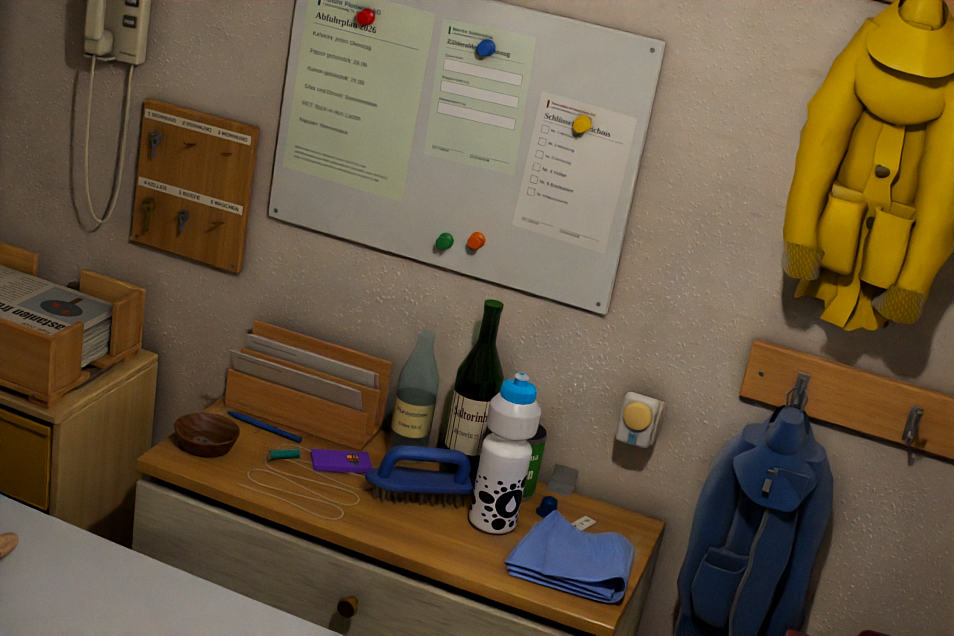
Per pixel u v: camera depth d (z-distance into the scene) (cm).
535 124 202.0
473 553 195.0
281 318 228.2
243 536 200.1
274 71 215.5
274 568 199.9
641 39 193.0
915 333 192.8
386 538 194.7
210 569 204.1
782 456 189.4
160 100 224.1
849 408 197.5
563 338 211.9
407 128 209.2
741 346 202.4
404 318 220.3
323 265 222.5
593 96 197.9
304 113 214.4
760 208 195.4
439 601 191.6
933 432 194.1
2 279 231.7
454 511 205.1
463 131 206.2
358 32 207.3
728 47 190.3
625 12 193.9
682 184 198.4
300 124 215.1
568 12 196.7
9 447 216.1
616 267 204.6
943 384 193.4
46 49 229.0
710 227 198.8
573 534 200.2
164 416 242.6
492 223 209.0
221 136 220.2
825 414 199.0
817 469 191.0
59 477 215.1
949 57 167.7
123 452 234.0
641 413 203.1
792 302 197.8
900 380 195.5
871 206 179.8
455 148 207.4
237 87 218.5
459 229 211.2
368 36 206.9
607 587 189.4
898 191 179.4
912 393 193.6
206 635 158.2
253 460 208.6
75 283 241.0
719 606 199.5
